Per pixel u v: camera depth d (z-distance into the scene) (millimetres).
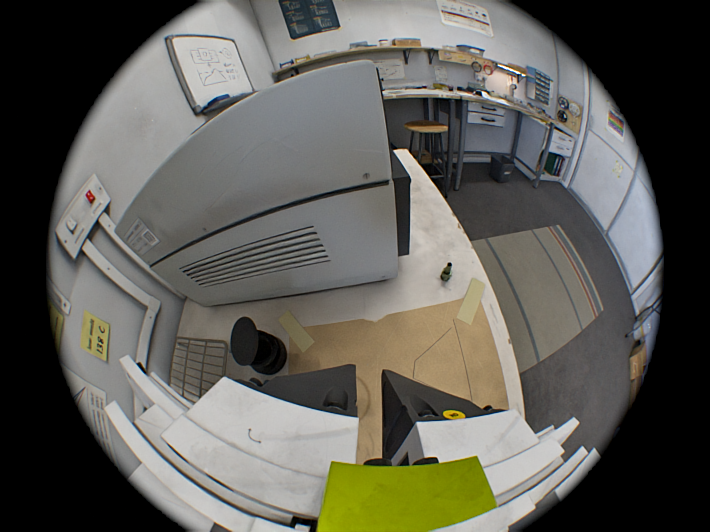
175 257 176
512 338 772
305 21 520
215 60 288
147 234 134
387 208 158
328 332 242
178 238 153
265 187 129
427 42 706
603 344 411
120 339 142
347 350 224
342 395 61
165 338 266
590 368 408
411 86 1096
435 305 231
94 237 97
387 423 66
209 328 284
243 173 115
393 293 256
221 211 139
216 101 360
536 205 1232
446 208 326
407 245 223
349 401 54
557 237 996
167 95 182
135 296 199
